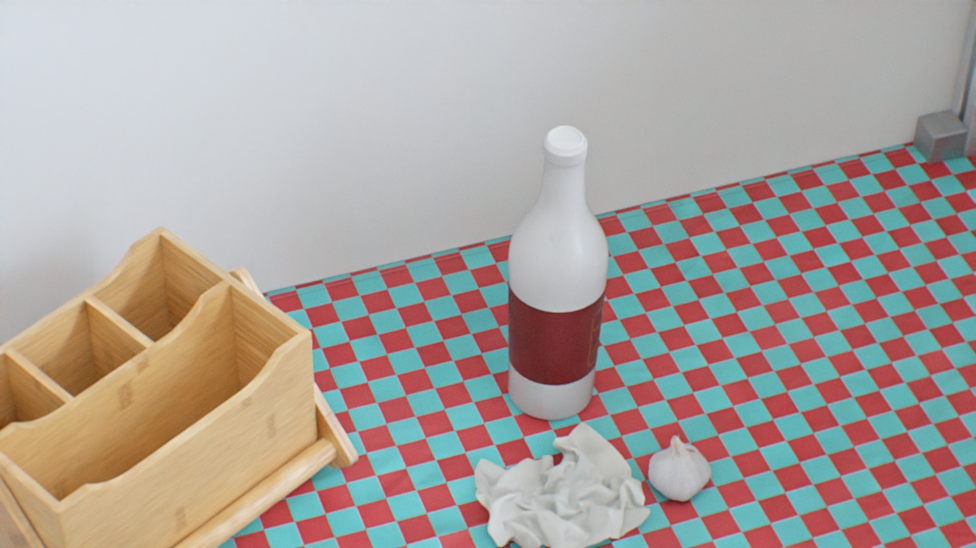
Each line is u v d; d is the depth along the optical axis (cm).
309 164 183.0
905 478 175.9
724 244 197.1
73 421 161.3
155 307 177.1
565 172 163.8
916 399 182.7
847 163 206.1
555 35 183.2
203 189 180.6
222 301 168.7
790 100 198.7
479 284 192.6
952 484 175.5
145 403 167.4
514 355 177.1
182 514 162.9
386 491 174.2
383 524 171.6
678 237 197.7
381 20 175.4
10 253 177.6
